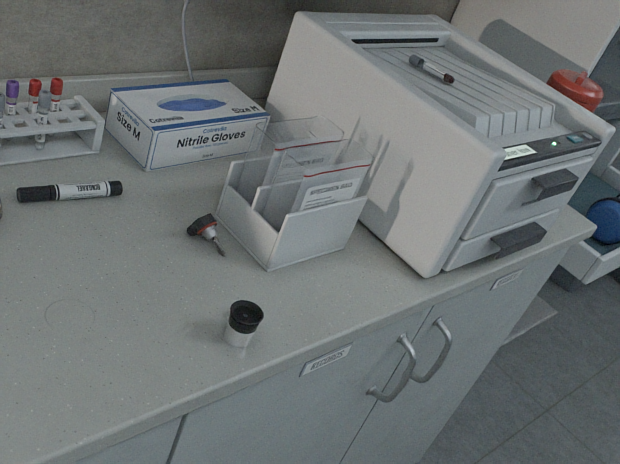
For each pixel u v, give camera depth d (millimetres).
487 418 2137
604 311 2844
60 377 680
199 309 815
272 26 1232
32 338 707
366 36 1106
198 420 803
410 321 1053
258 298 863
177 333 774
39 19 947
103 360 713
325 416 1084
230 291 857
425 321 1098
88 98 1059
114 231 877
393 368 1149
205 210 973
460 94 1037
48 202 881
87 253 830
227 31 1173
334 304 900
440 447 1984
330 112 1058
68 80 1018
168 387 712
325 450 1202
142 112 991
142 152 995
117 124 1025
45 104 908
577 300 2846
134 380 705
